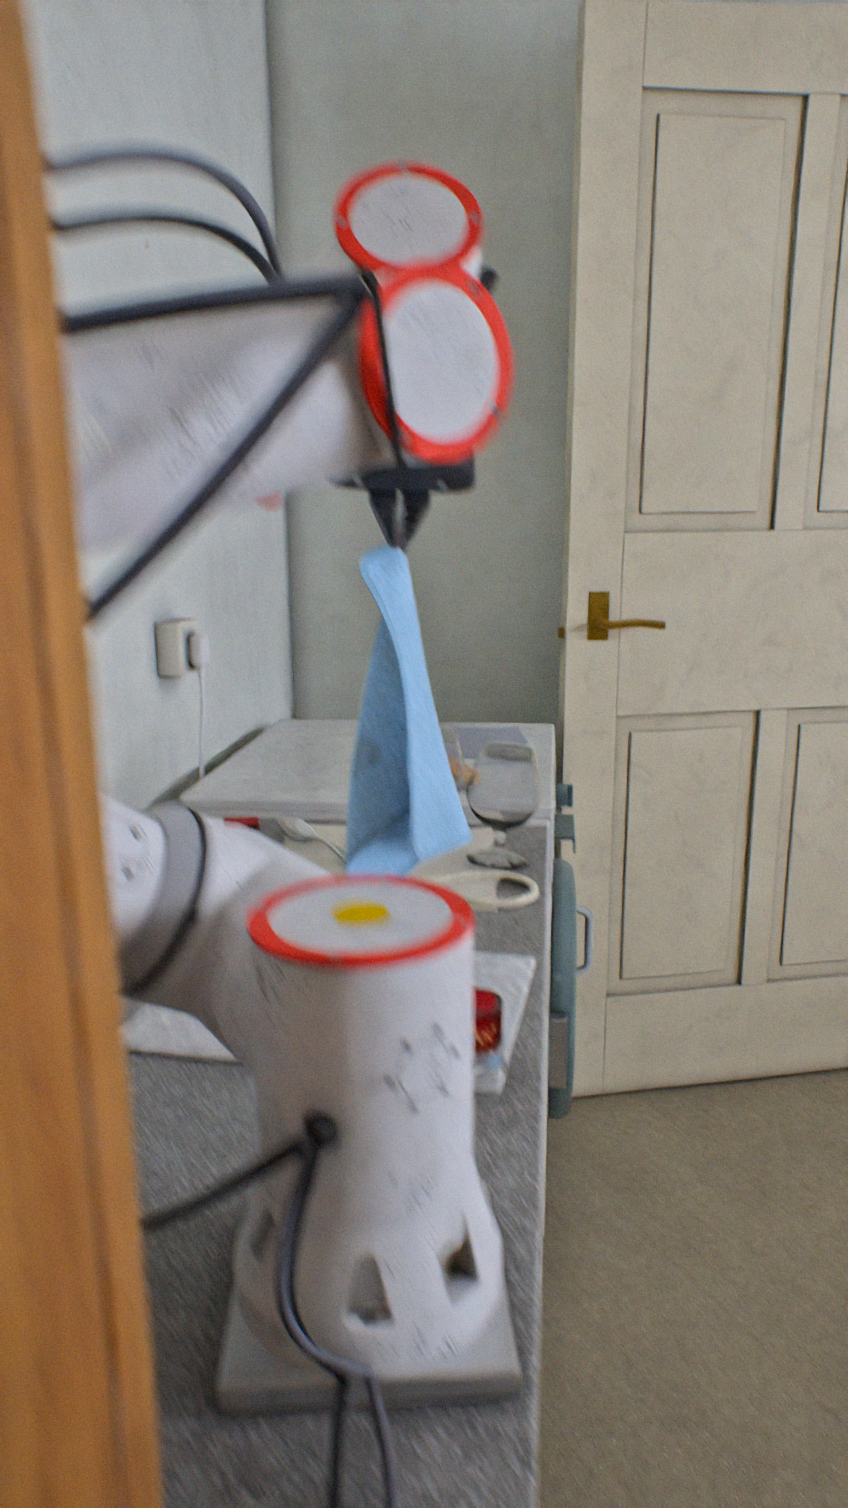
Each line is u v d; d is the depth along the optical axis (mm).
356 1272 514
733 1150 2111
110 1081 236
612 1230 1880
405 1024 487
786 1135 2161
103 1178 233
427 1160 511
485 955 1015
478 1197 556
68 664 211
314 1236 512
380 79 2120
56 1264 211
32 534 197
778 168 1897
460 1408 512
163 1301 582
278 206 2201
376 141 2148
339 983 476
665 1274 1772
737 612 2084
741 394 1985
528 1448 491
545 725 2058
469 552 2329
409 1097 497
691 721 2136
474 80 2101
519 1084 797
